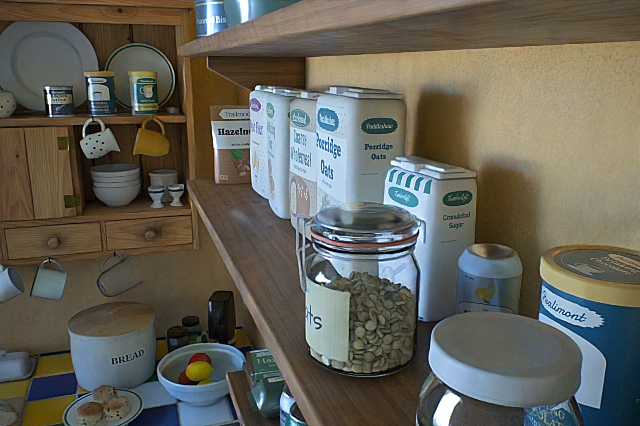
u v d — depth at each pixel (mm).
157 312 1991
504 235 573
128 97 1760
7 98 1534
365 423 392
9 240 1567
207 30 965
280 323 544
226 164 1183
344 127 607
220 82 1877
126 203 1744
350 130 602
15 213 1554
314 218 458
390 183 568
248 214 946
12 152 1516
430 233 522
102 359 1621
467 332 286
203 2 959
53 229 1597
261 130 1032
